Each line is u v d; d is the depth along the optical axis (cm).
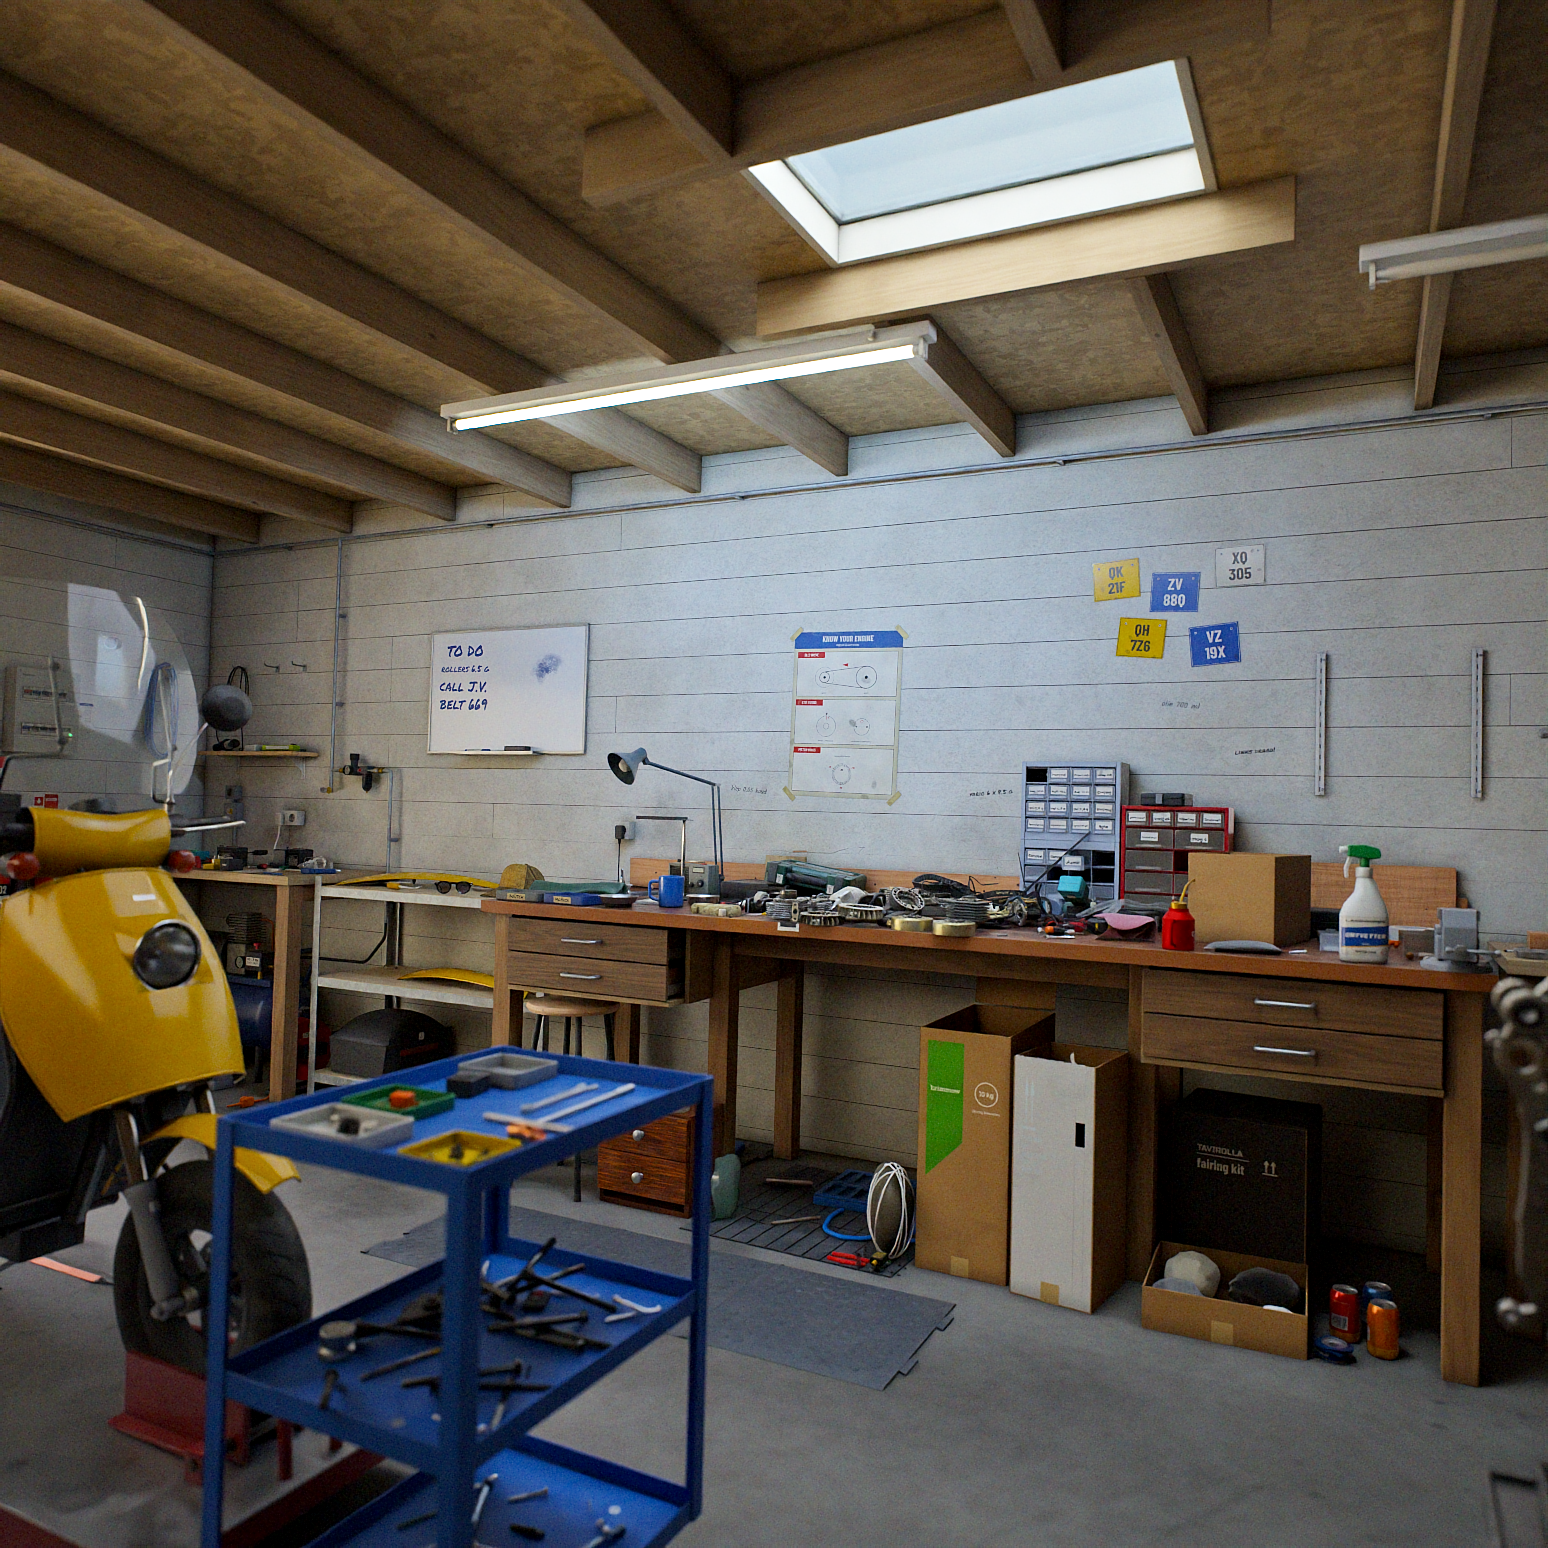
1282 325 316.2
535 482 454.5
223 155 245.3
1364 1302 278.2
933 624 403.3
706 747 442.3
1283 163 238.3
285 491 497.2
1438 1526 202.5
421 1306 172.0
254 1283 184.7
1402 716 337.7
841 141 210.6
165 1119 200.1
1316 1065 267.1
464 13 199.2
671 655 450.9
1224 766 359.1
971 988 392.4
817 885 389.4
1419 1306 295.4
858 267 286.4
